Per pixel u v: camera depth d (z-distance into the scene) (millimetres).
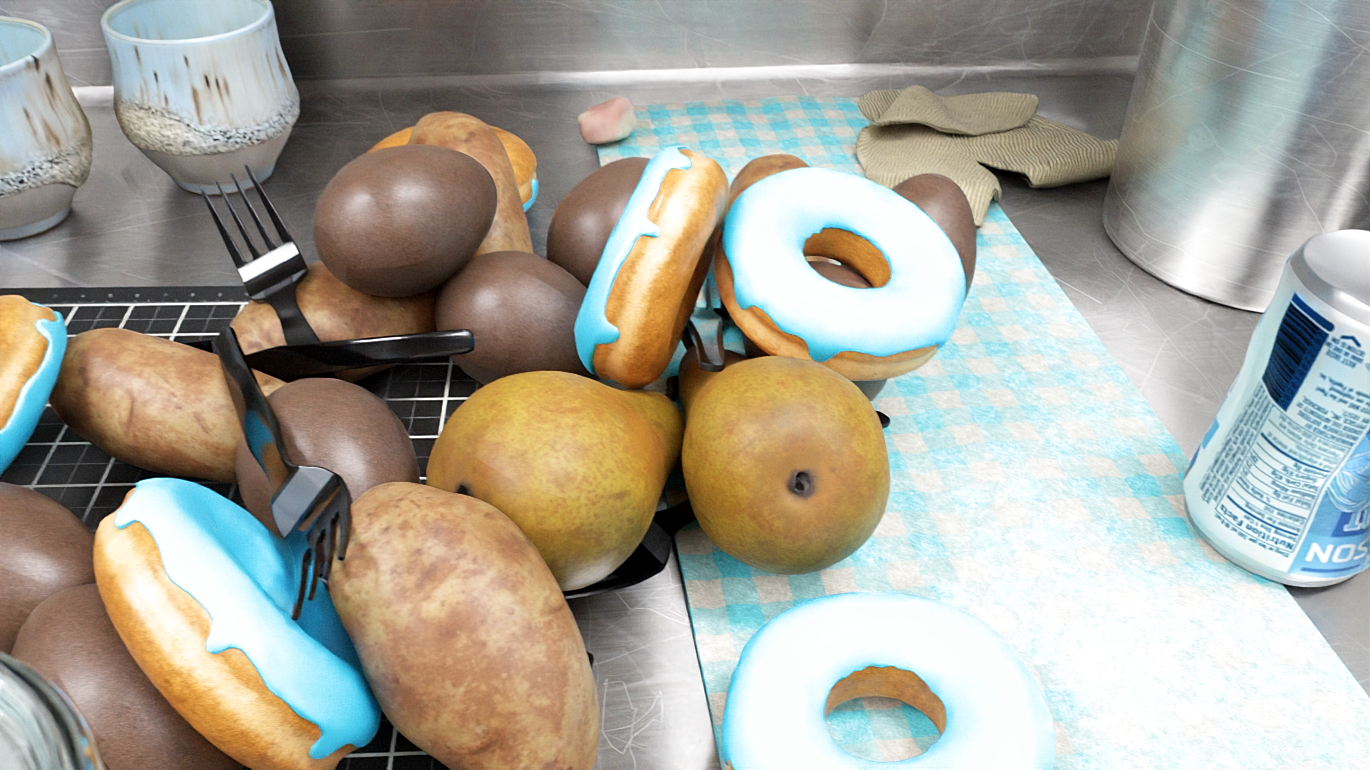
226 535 342
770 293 414
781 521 372
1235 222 556
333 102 745
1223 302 580
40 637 320
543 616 324
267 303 473
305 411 388
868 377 428
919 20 784
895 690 368
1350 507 401
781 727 334
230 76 595
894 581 422
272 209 489
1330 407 384
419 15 735
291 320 465
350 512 334
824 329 412
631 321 411
